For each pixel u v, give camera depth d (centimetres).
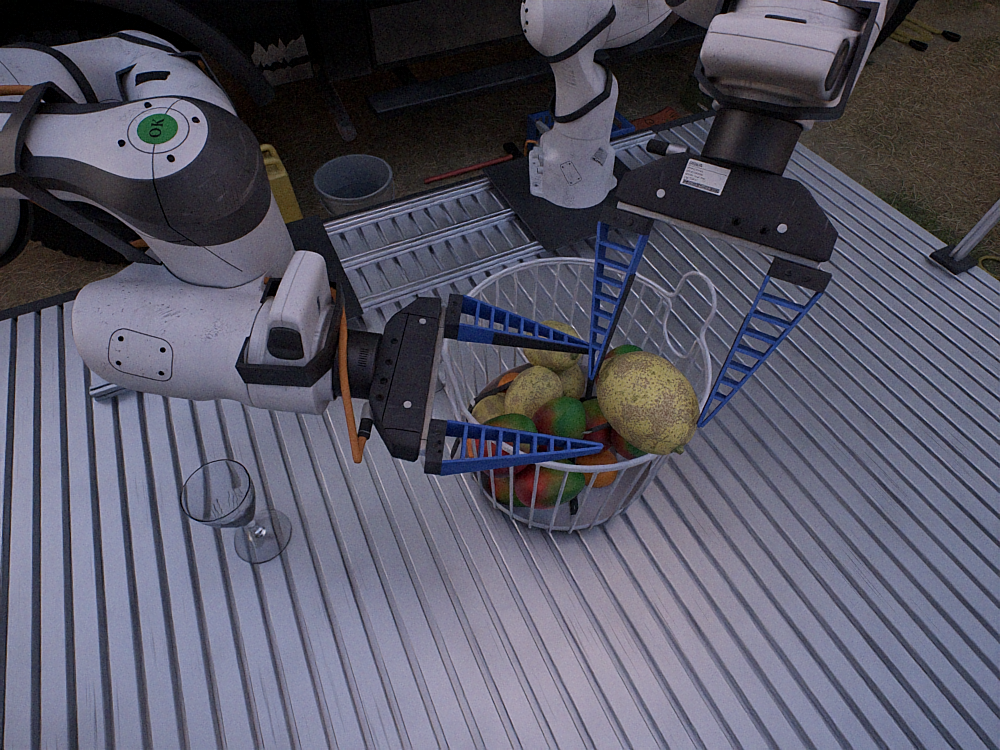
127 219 33.7
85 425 82.5
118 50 65.1
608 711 62.4
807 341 93.5
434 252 106.2
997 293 101.2
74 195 34.2
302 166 253.7
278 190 185.0
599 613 67.5
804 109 30.0
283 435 81.8
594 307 42.5
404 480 79.0
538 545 72.4
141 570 70.0
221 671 63.4
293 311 34.0
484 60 316.5
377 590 68.9
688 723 61.5
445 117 279.8
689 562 71.3
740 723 60.9
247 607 67.5
